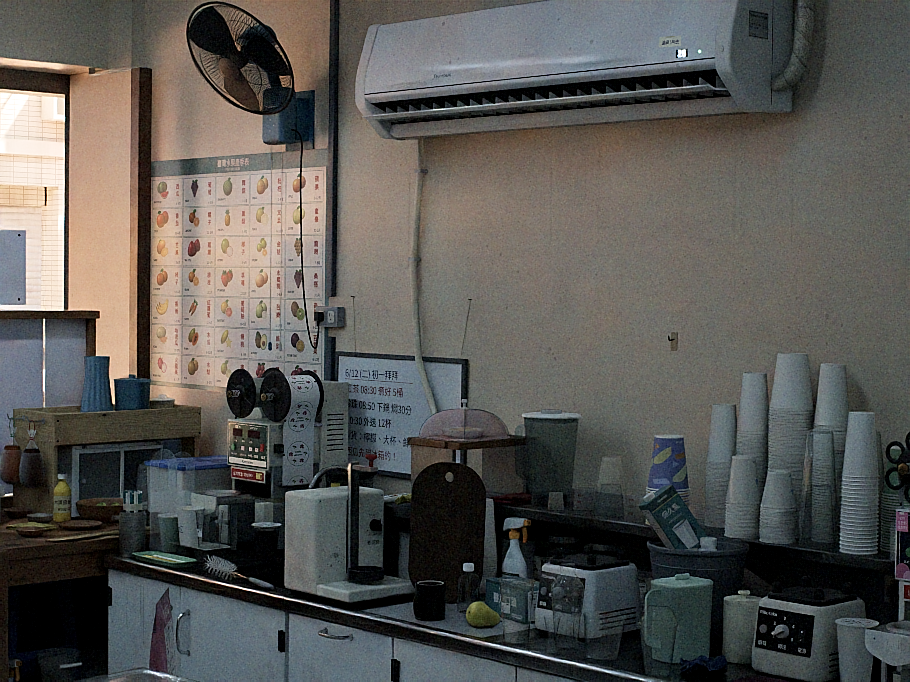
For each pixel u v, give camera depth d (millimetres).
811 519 4511
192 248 6692
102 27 6971
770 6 4572
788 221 4677
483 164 5524
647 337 5044
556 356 5308
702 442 4904
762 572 4666
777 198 4702
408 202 5786
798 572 4646
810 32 4546
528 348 5394
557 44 4913
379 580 4971
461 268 5606
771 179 4715
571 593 4407
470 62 5163
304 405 5756
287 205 6257
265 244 6356
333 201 6041
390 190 5851
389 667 4667
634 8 4738
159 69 6838
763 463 4630
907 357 4417
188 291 6716
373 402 5916
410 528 4905
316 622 4891
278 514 5738
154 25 6859
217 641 5239
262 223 6367
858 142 4512
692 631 4165
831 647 3939
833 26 4561
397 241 5829
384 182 5872
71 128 7209
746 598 4197
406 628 4596
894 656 3543
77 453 6191
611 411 5150
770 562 4690
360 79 5523
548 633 4498
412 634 4579
